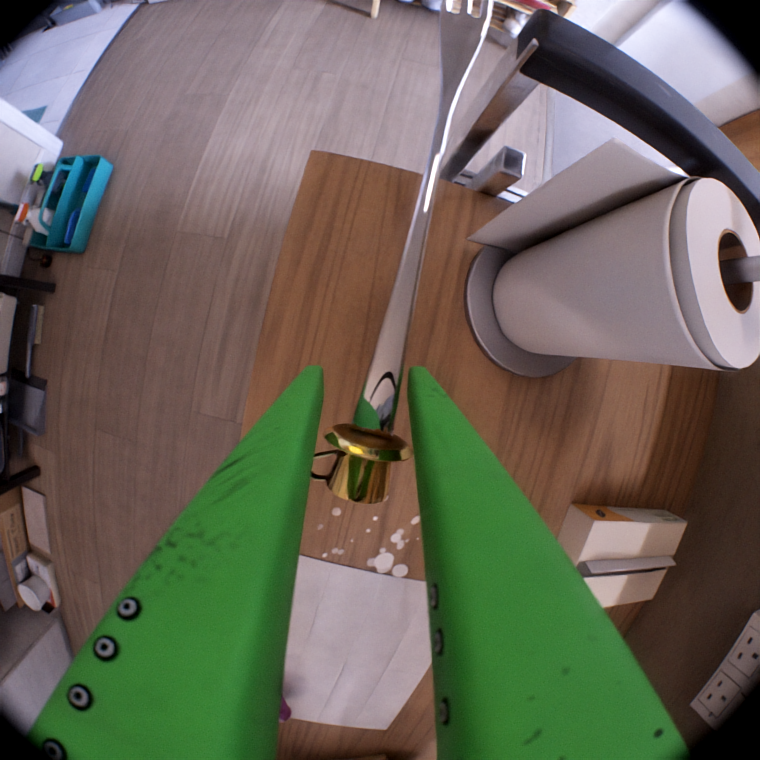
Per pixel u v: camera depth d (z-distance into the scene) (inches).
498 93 8.37
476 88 44.35
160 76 39.95
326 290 13.16
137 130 40.90
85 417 44.54
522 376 14.03
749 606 8.64
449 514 2.04
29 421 43.45
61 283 42.27
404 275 3.45
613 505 15.09
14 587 38.16
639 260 5.49
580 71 5.95
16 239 37.59
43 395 43.36
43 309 42.23
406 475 14.03
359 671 14.83
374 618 14.53
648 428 14.87
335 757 15.75
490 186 12.47
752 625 7.26
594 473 14.78
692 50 25.21
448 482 2.27
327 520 13.96
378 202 12.98
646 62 35.22
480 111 9.85
